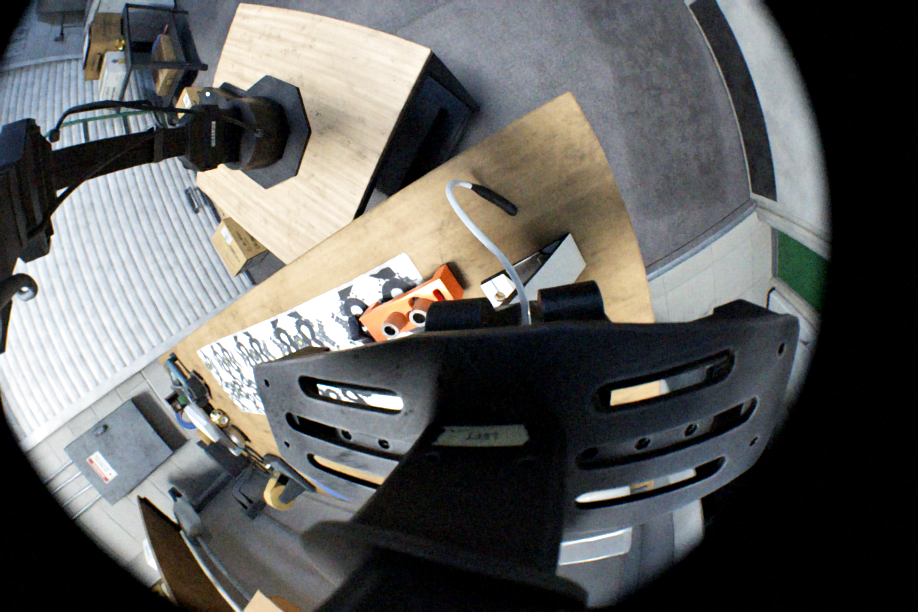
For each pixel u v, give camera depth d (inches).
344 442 2.47
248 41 16.86
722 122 21.69
